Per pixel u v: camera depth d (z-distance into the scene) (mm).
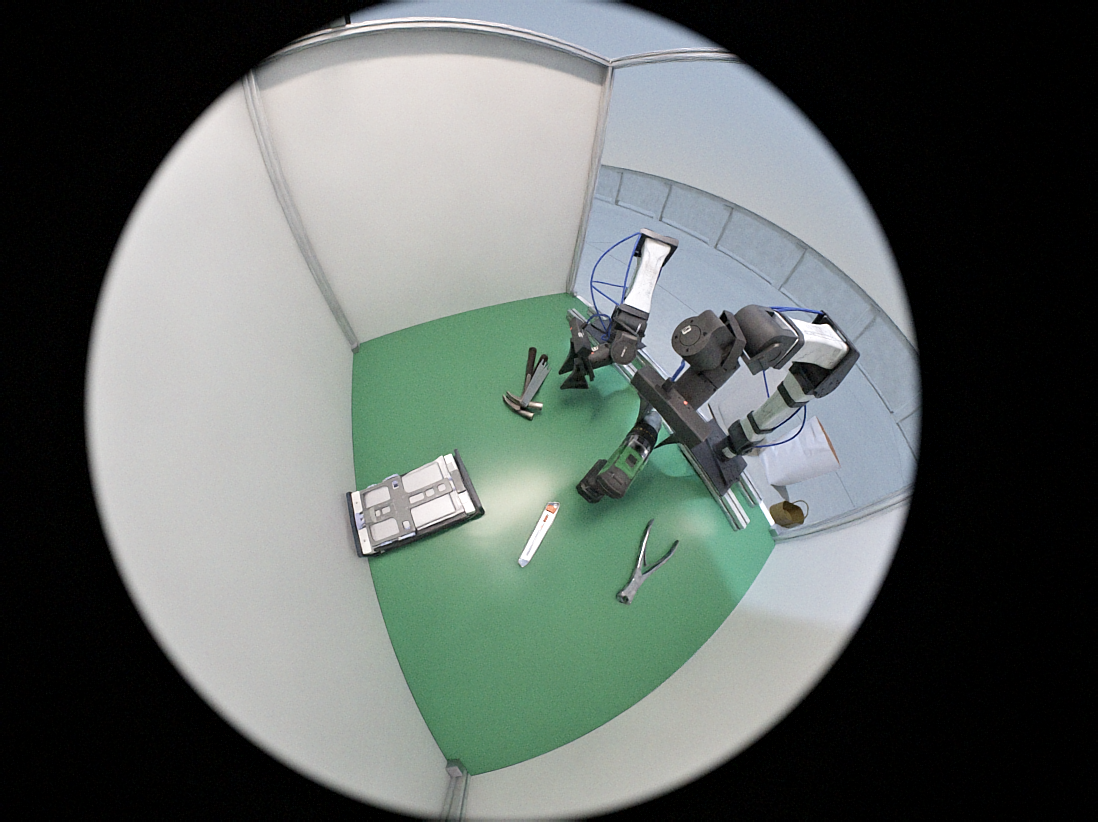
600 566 417
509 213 670
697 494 496
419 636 328
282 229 357
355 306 710
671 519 465
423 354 787
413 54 181
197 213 108
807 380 220
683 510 475
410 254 660
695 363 234
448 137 407
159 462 81
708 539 422
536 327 884
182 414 119
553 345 821
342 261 570
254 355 263
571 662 300
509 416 641
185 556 76
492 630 345
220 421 175
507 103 360
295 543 239
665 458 563
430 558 427
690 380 270
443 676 281
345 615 254
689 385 271
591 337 833
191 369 137
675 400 241
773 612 202
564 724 213
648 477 533
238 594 113
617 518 477
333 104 218
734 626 256
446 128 384
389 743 121
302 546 250
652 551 425
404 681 262
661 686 233
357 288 664
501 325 887
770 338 167
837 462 638
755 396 1126
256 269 272
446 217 609
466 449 582
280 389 323
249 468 207
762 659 133
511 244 774
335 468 445
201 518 111
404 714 193
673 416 239
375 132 326
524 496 514
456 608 369
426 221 594
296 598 187
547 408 659
